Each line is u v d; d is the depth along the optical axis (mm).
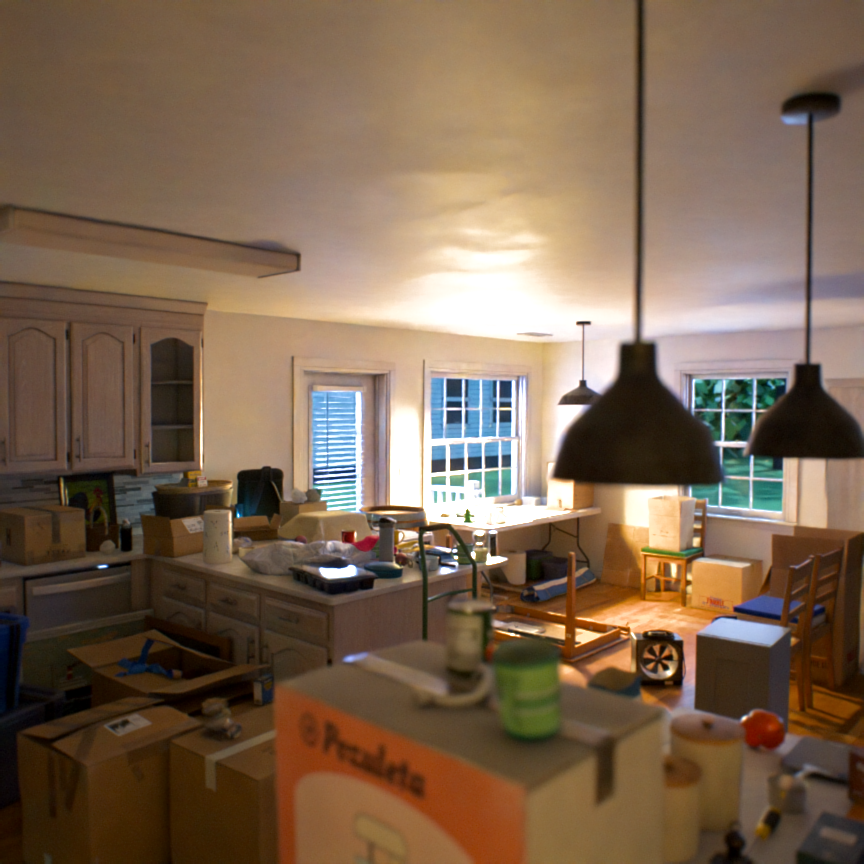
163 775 3071
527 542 8683
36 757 3013
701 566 7126
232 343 5901
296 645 3856
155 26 1398
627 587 7995
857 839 1537
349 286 4578
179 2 1313
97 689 3871
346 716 1154
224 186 2456
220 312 5818
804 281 4268
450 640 1303
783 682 4172
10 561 4424
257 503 5776
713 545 7561
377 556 4670
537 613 6736
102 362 4834
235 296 5020
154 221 2932
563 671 5471
